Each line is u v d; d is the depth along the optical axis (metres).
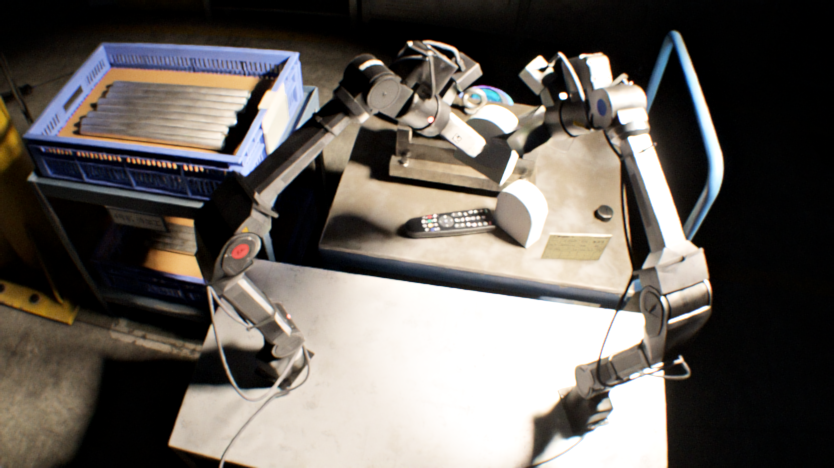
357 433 1.002
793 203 2.229
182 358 1.686
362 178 1.328
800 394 1.647
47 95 2.506
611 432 1.012
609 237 1.136
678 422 1.603
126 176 1.269
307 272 1.219
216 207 0.749
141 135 1.268
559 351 1.121
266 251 1.309
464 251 1.207
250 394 1.038
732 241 2.071
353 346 1.114
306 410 1.025
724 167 2.342
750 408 1.624
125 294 1.667
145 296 1.667
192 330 1.750
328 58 2.687
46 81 2.583
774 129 2.561
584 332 1.150
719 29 2.431
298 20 2.910
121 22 2.932
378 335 1.132
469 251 1.208
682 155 2.370
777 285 1.941
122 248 1.727
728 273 1.971
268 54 1.389
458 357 1.108
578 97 0.815
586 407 0.973
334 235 1.220
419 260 1.189
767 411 1.614
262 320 0.905
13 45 2.834
